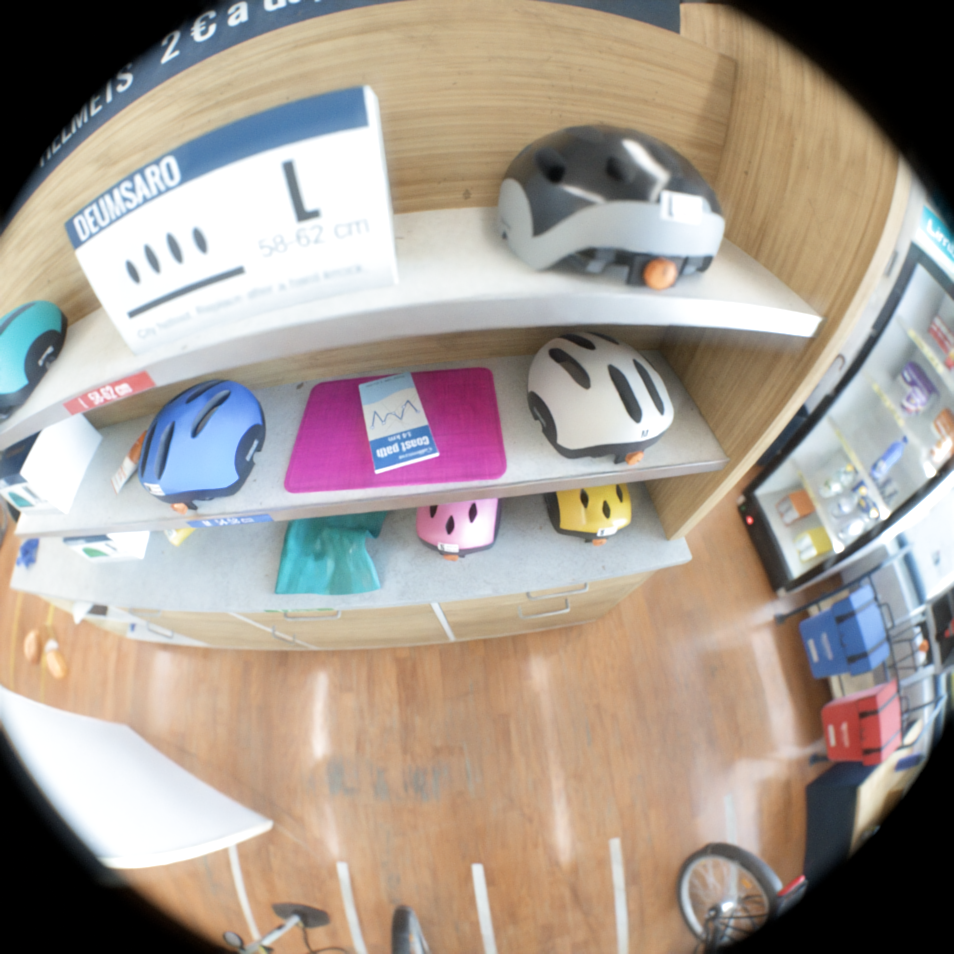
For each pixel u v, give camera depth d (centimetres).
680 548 75.2
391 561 76.1
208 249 22.7
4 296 26.4
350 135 18.9
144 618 91.8
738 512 175.4
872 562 117.9
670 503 74.1
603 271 31.5
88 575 71.3
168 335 27.5
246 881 75.5
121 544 68.3
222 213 20.7
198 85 20.5
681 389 63.4
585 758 116.0
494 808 106.4
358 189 22.6
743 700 120.5
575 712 127.2
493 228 38.9
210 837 64.0
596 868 87.3
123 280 21.3
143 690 123.5
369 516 80.1
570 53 26.0
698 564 160.3
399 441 55.9
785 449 132.8
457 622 107.0
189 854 49.4
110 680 122.6
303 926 64.4
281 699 130.2
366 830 100.0
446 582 73.2
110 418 63.5
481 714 128.7
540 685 134.5
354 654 143.0
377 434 56.9
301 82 26.0
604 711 126.4
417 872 89.7
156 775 84.0
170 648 138.6
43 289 32.5
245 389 56.3
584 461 54.1
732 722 115.8
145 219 18.1
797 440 124.7
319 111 16.7
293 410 62.7
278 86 25.5
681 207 21.5
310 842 94.2
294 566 74.0
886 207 14.1
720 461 53.0
